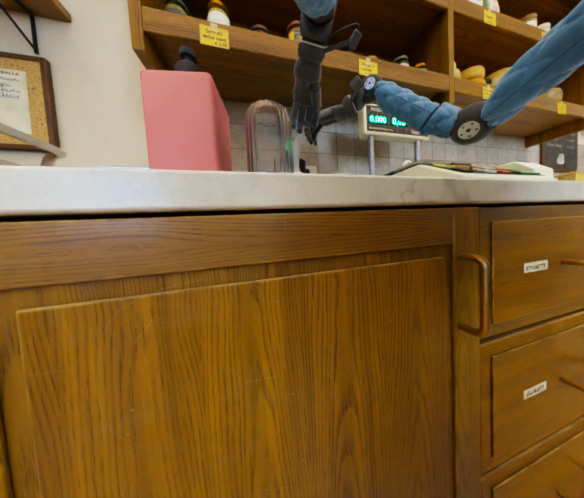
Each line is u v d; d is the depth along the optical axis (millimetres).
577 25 271
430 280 249
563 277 336
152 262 161
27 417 146
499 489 306
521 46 875
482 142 1094
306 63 396
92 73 606
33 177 136
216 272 180
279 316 194
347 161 858
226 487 185
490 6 795
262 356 191
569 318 352
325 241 204
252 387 189
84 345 151
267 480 196
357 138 868
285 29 742
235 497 188
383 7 686
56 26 578
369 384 228
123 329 158
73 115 596
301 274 201
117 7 618
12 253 137
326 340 210
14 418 144
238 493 189
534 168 481
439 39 721
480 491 290
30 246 139
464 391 273
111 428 158
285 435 200
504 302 294
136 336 160
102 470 157
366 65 597
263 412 193
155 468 167
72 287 151
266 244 187
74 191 143
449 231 254
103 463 157
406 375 243
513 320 306
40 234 141
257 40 505
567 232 335
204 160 201
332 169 839
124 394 159
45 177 138
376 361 229
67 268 145
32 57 551
